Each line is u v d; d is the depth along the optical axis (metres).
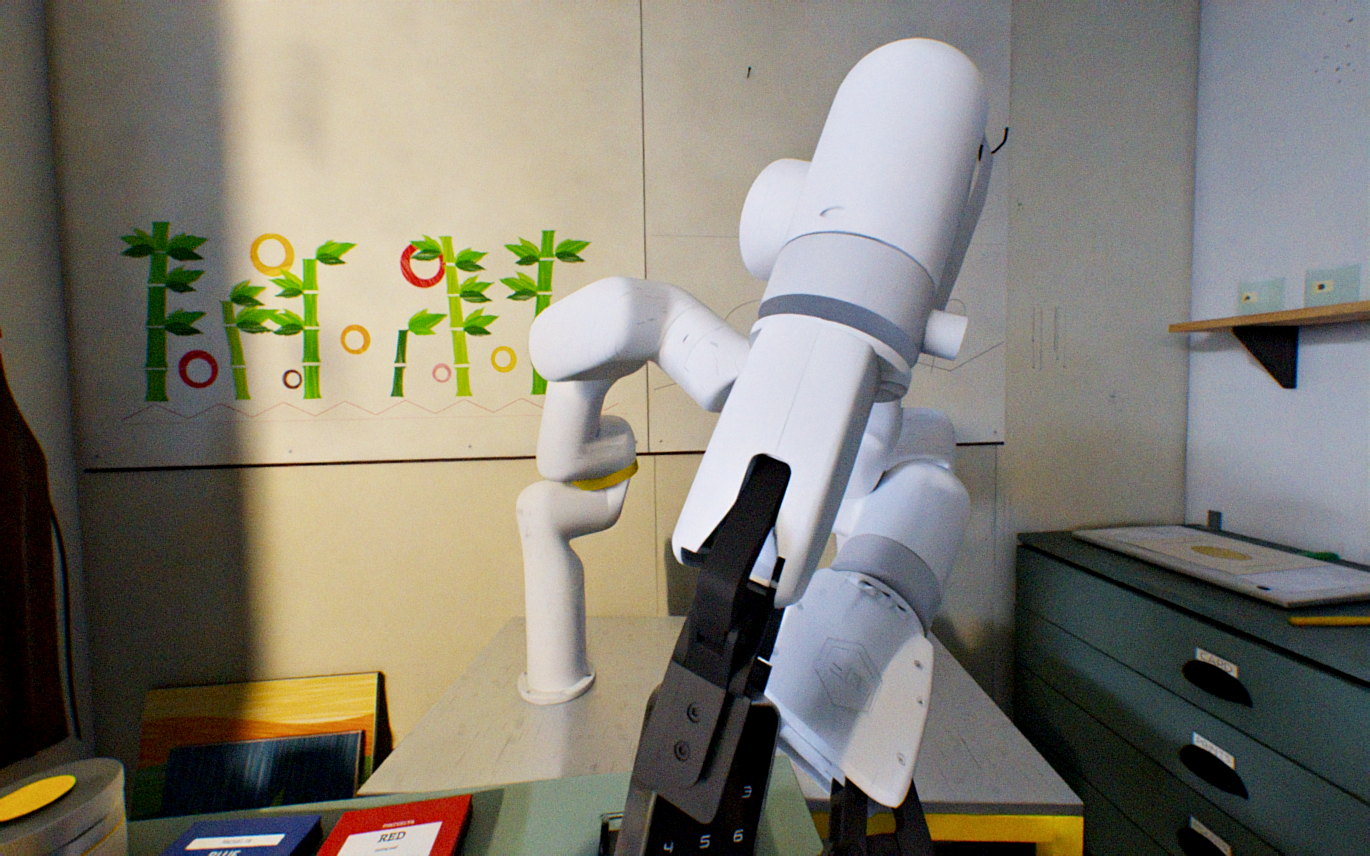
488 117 1.157
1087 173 1.344
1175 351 1.398
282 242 1.119
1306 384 1.155
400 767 0.626
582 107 1.180
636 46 1.188
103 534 1.110
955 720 0.698
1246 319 1.105
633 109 1.194
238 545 1.142
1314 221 1.137
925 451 0.683
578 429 0.702
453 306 1.166
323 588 1.168
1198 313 1.377
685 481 1.255
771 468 0.176
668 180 1.210
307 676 1.169
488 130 1.158
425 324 1.161
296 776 1.101
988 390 1.331
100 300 1.083
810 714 0.271
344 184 1.128
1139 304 1.379
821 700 0.276
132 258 1.086
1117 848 1.048
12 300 0.992
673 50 1.198
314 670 1.173
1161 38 1.351
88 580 1.110
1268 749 0.790
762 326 0.211
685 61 1.203
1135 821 1.008
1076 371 1.366
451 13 1.138
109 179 1.075
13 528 0.933
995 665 1.377
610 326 0.489
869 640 0.304
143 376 1.099
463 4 1.140
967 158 0.215
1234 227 1.290
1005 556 1.365
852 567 0.346
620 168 1.196
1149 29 1.346
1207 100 1.346
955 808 0.564
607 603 1.246
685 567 1.264
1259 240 1.238
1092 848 1.107
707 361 0.485
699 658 0.165
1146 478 1.405
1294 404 1.177
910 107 0.207
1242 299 1.165
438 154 1.148
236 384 1.121
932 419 0.691
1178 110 1.366
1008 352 1.340
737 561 0.146
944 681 0.790
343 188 1.129
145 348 1.097
